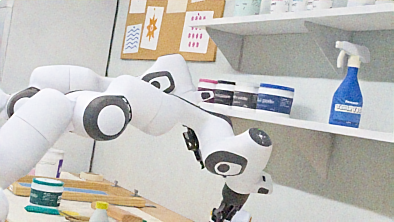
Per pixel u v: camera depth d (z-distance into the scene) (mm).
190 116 1956
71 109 1677
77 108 1690
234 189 2014
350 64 1999
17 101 2138
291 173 2350
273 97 2257
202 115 1973
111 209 2606
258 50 2642
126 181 3572
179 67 2323
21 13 3810
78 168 4005
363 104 2087
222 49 2716
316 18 2044
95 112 1643
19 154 1604
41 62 3873
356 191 2060
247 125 2634
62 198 2840
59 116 1648
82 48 3960
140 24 3663
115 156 3752
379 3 1878
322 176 2187
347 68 2175
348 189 2092
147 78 2291
